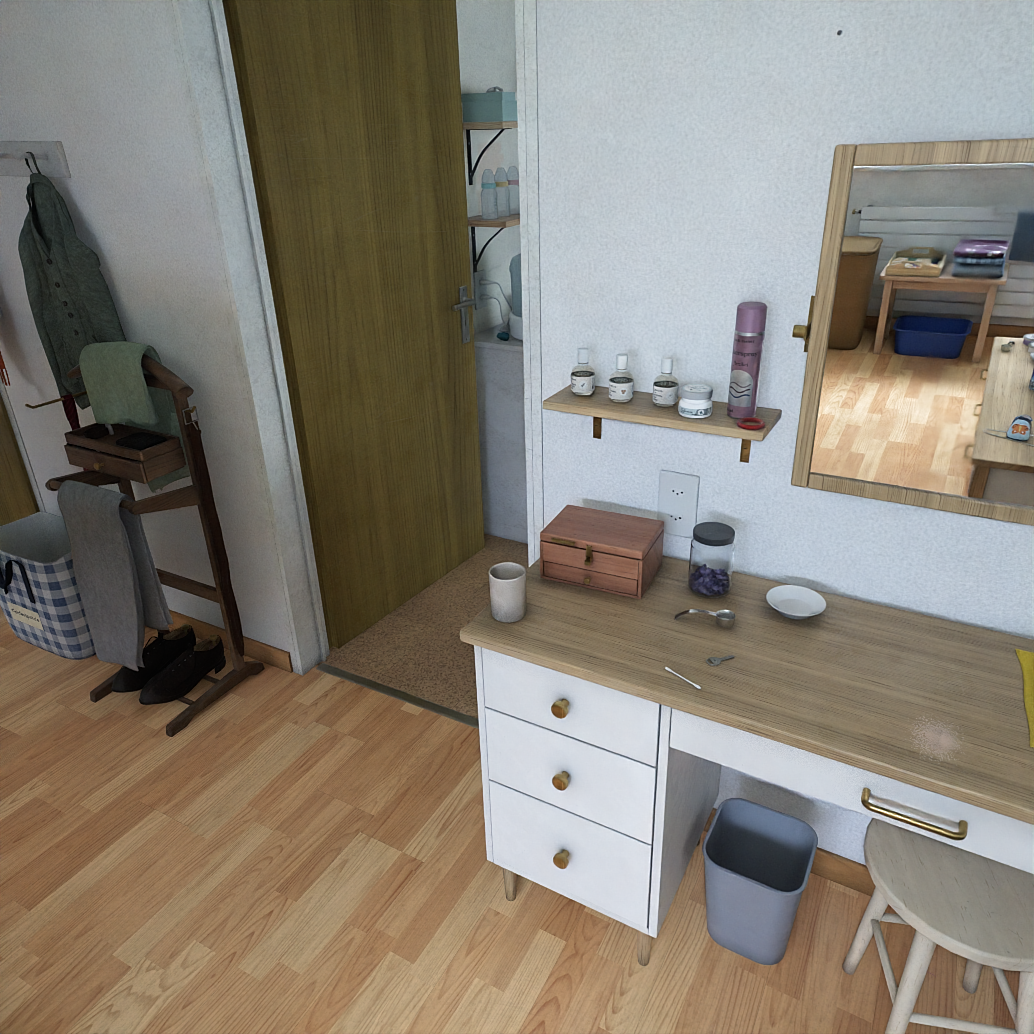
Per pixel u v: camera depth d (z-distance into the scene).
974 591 1.482
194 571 2.724
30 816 2.143
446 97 2.603
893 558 1.530
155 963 1.757
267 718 2.458
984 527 1.430
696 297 1.517
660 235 1.504
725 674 1.373
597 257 1.582
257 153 2.091
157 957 1.769
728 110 1.368
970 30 1.178
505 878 1.830
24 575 2.640
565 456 1.803
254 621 2.667
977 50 1.183
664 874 1.570
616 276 1.578
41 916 1.873
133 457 2.169
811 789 1.284
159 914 1.863
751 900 1.631
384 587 2.893
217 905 1.878
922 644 1.439
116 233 2.242
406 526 2.920
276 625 2.615
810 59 1.284
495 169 3.181
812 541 1.595
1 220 2.469
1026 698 1.301
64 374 2.518
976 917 1.304
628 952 1.743
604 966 1.716
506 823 1.703
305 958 1.752
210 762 2.297
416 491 2.923
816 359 1.388
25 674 2.701
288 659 2.637
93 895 1.917
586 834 1.591
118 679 2.486
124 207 2.185
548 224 1.605
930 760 1.184
